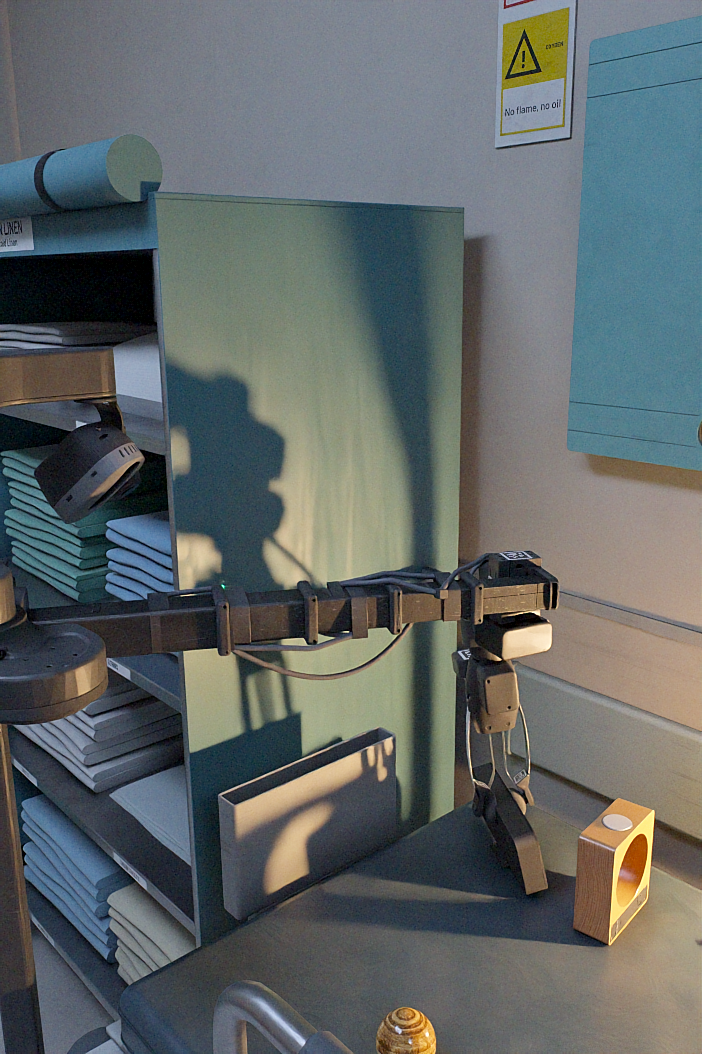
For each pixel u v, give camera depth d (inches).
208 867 51.68
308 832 47.59
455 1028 37.54
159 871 59.30
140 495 67.70
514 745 61.40
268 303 47.40
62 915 76.98
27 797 83.42
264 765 53.00
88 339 64.16
